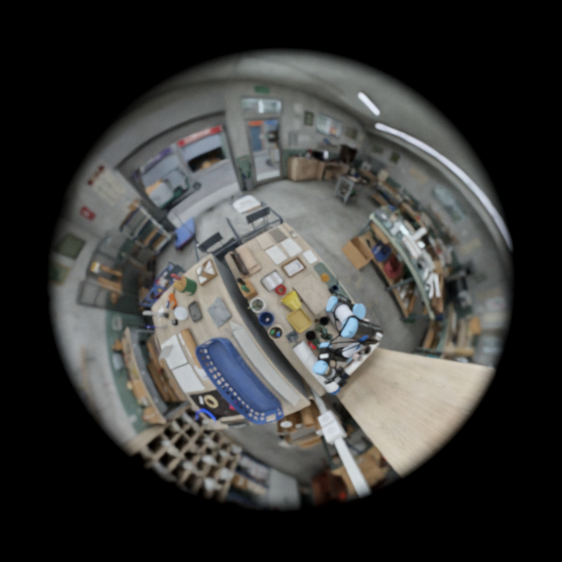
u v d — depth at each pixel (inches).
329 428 7.23
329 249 69.66
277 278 30.93
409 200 70.55
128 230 31.82
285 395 15.20
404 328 48.56
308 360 20.34
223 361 19.64
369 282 61.96
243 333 21.29
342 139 57.22
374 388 12.02
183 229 73.29
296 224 76.75
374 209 92.11
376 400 8.56
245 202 85.51
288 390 16.71
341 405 34.62
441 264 24.07
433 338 29.56
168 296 23.61
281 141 55.27
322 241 71.72
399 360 12.97
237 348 21.02
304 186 99.01
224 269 35.38
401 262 51.42
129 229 32.34
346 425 21.16
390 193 65.09
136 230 38.08
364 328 11.14
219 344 21.03
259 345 21.99
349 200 93.07
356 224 79.18
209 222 81.74
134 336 23.30
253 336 22.80
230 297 25.31
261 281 30.90
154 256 69.57
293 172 91.70
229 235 74.79
